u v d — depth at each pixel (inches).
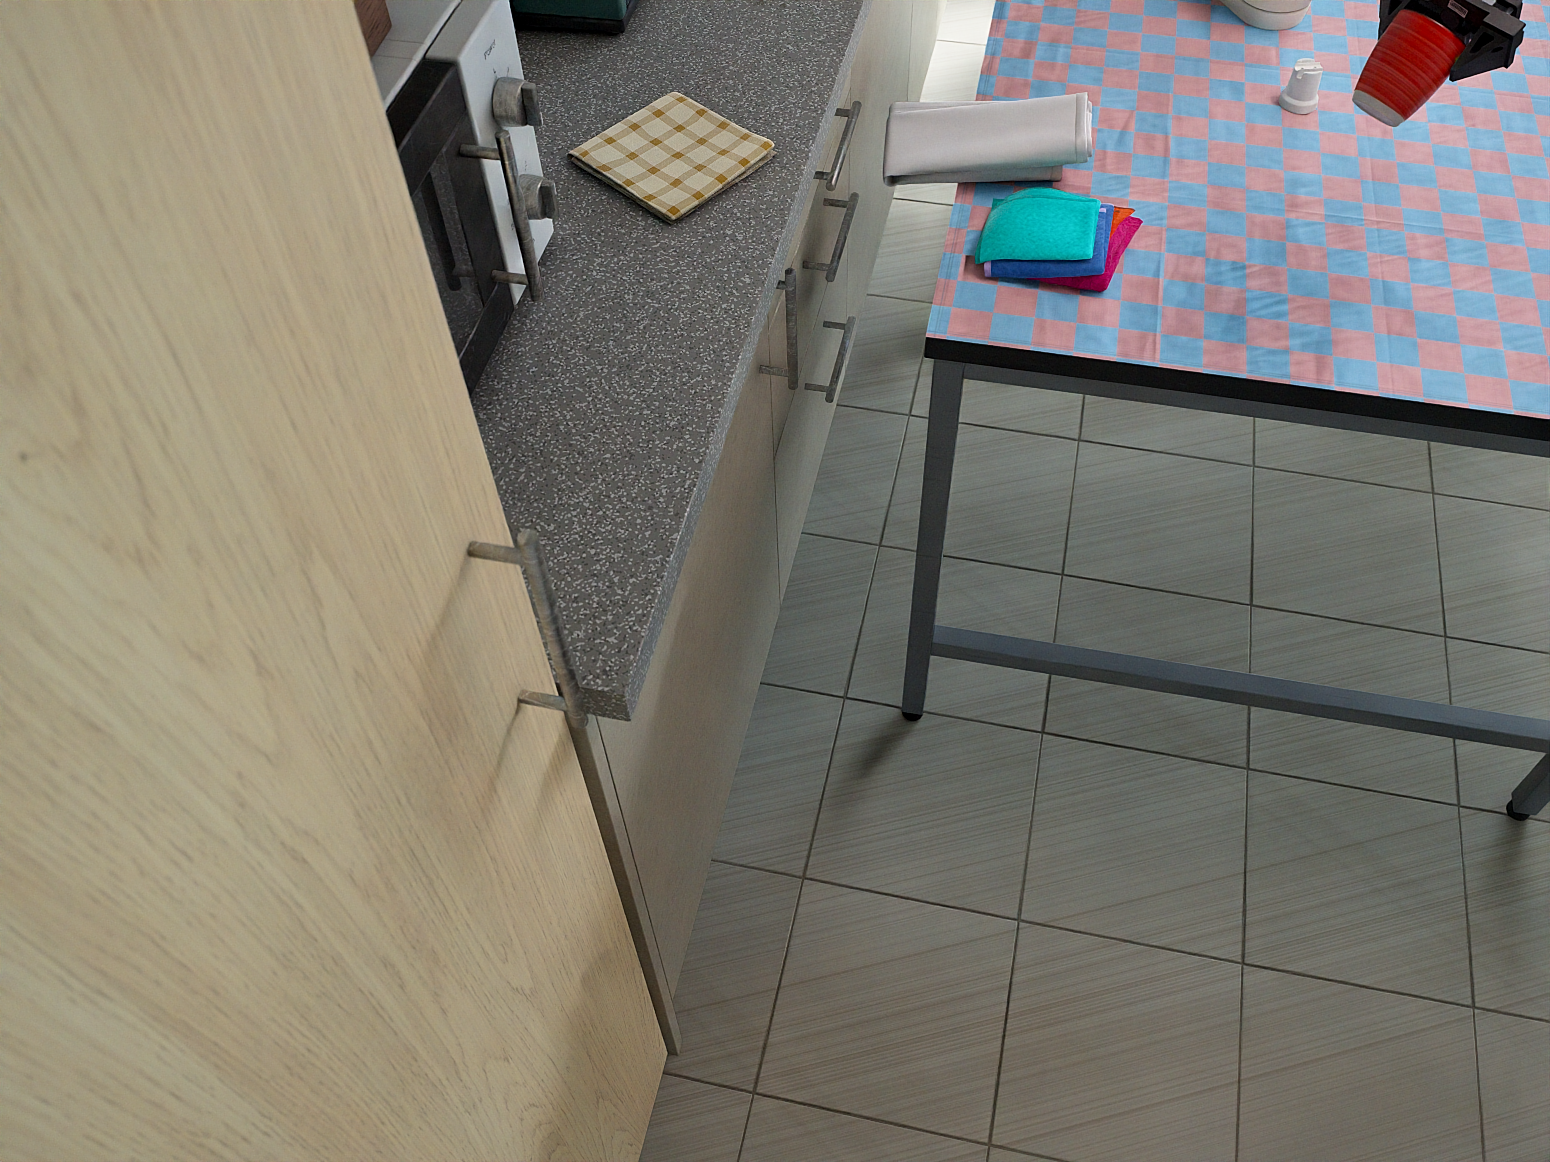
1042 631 83.05
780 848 74.76
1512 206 58.60
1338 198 59.14
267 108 19.28
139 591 18.22
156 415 17.95
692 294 49.21
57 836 17.30
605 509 43.16
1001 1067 67.26
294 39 19.65
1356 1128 64.93
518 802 36.01
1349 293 55.41
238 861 21.99
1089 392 55.51
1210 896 72.39
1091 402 94.59
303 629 22.92
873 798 76.47
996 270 55.98
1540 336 53.66
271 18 18.98
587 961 46.29
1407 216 58.31
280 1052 24.55
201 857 20.85
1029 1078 66.88
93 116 15.76
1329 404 52.75
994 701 80.11
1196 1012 68.63
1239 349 53.56
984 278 56.44
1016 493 89.76
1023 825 75.21
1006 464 91.33
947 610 84.18
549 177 53.63
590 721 41.59
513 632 33.44
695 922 72.29
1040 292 55.84
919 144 60.13
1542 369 52.54
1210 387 53.37
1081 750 78.00
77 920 17.99
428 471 26.91
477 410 45.95
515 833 36.19
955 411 58.05
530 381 46.72
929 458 60.80
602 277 49.90
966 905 72.47
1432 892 72.13
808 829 75.41
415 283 24.94
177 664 19.39
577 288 49.57
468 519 29.38
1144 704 79.72
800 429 73.61
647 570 41.64
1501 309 54.65
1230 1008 68.70
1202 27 67.56
